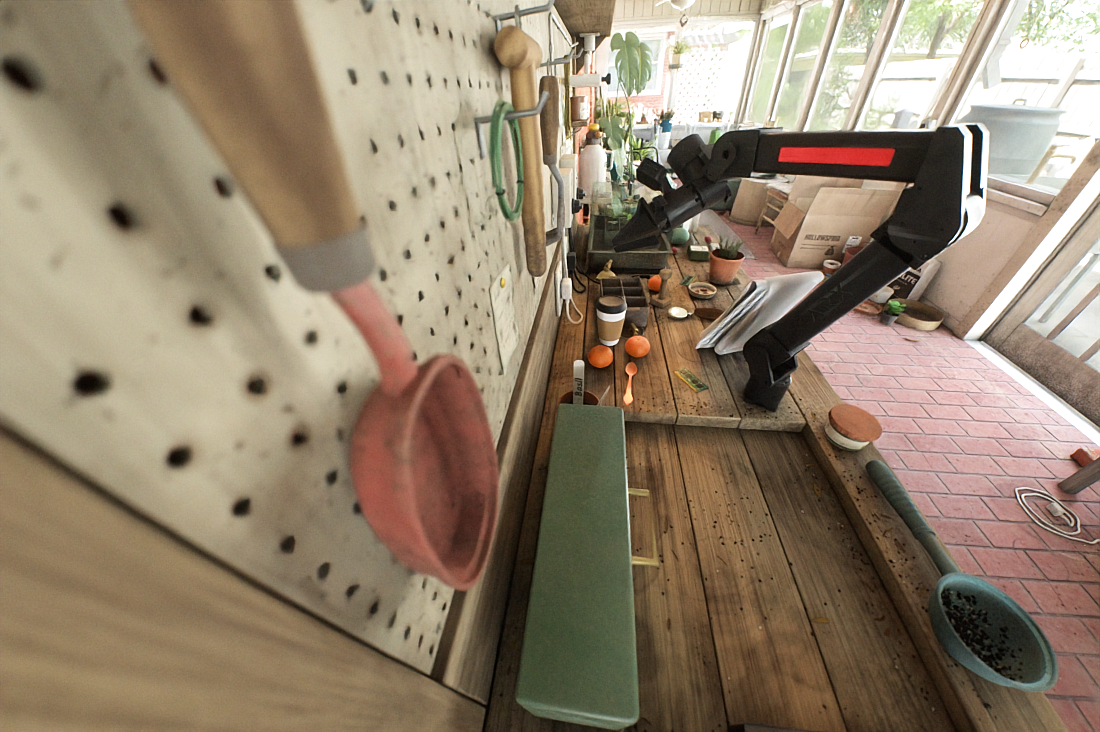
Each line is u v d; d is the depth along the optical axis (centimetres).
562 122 80.6
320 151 7.3
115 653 5.7
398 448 10.8
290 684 9.7
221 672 7.7
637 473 53.7
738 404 60.0
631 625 25.7
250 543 9.5
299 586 11.3
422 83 17.7
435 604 22.2
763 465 53.4
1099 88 348.0
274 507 10.3
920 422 157.4
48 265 5.5
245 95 6.0
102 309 6.2
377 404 11.9
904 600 36.2
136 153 6.6
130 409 6.8
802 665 34.3
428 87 18.4
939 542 39.9
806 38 385.9
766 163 43.8
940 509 124.7
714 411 59.1
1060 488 126.3
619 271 104.9
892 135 32.5
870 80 284.6
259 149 6.6
